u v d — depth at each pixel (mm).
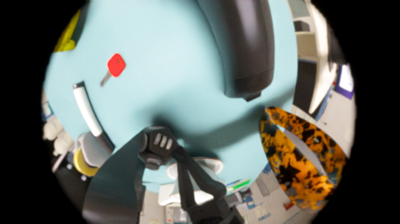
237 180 334
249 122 131
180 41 65
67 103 55
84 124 85
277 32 61
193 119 111
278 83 101
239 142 155
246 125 133
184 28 59
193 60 76
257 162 250
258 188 1959
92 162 77
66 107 57
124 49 57
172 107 99
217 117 115
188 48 70
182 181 79
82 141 71
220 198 55
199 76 85
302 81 382
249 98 60
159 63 73
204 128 122
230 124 125
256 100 110
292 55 78
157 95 89
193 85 89
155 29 55
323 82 108
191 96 95
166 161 75
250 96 58
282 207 1023
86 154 71
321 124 661
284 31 59
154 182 223
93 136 97
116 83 72
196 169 79
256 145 177
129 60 64
